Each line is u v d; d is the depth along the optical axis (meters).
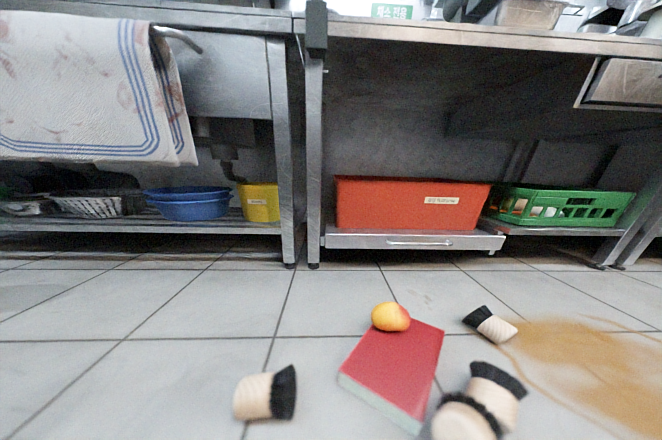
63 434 0.275
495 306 0.564
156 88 0.396
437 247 0.697
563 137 1.015
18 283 0.595
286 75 0.483
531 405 0.328
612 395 0.346
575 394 0.346
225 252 0.843
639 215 0.695
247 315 0.500
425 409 0.287
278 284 0.632
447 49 0.514
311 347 0.418
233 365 0.376
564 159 1.218
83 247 0.846
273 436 0.280
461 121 0.979
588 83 0.510
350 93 0.849
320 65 0.475
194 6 0.406
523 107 0.668
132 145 0.437
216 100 0.487
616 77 0.491
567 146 1.186
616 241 0.746
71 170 1.056
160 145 0.436
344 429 0.290
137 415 0.298
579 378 0.373
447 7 0.642
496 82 0.697
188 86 0.473
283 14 0.417
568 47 0.462
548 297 0.612
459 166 1.208
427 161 1.187
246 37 0.440
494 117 0.784
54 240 0.906
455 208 0.744
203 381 0.347
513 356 0.413
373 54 0.548
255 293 0.585
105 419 0.292
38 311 0.490
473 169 1.220
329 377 0.360
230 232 0.671
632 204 0.710
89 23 0.360
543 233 0.713
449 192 0.714
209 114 0.499
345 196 0.704
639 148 1.096
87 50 0.365
